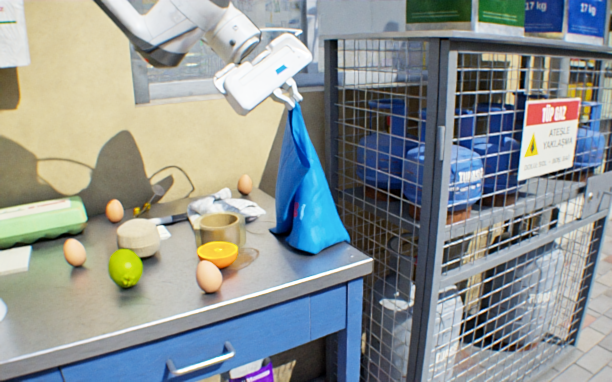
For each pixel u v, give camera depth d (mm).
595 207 1395
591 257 1572
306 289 767
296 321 797
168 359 681
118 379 644
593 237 1472
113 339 608
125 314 653
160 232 946
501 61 1715
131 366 651
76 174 1032
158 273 780
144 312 660
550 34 1258
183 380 706
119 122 1054
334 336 1518
